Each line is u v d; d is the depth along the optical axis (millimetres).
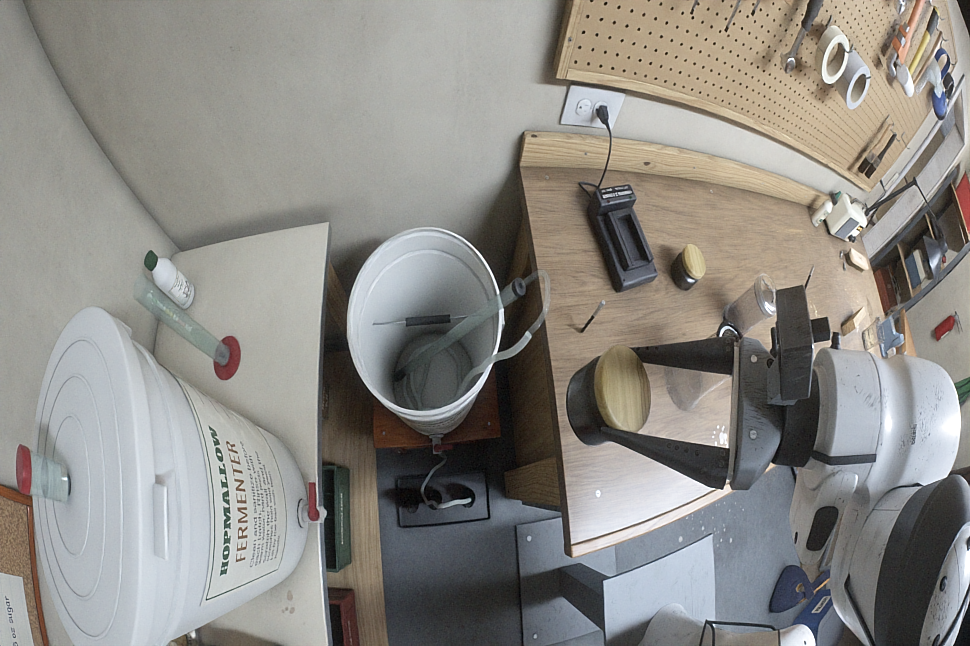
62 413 162
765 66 435
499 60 524
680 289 646
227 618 471
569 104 599
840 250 782
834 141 534
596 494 515
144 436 186
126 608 126
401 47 484
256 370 643
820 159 604
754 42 401
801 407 151
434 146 671
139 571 142
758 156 686
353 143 631
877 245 1138
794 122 529
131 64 315
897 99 283
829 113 465
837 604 101
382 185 741
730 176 734
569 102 595
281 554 435
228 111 490
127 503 156
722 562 1236
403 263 765
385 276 751
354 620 1030
